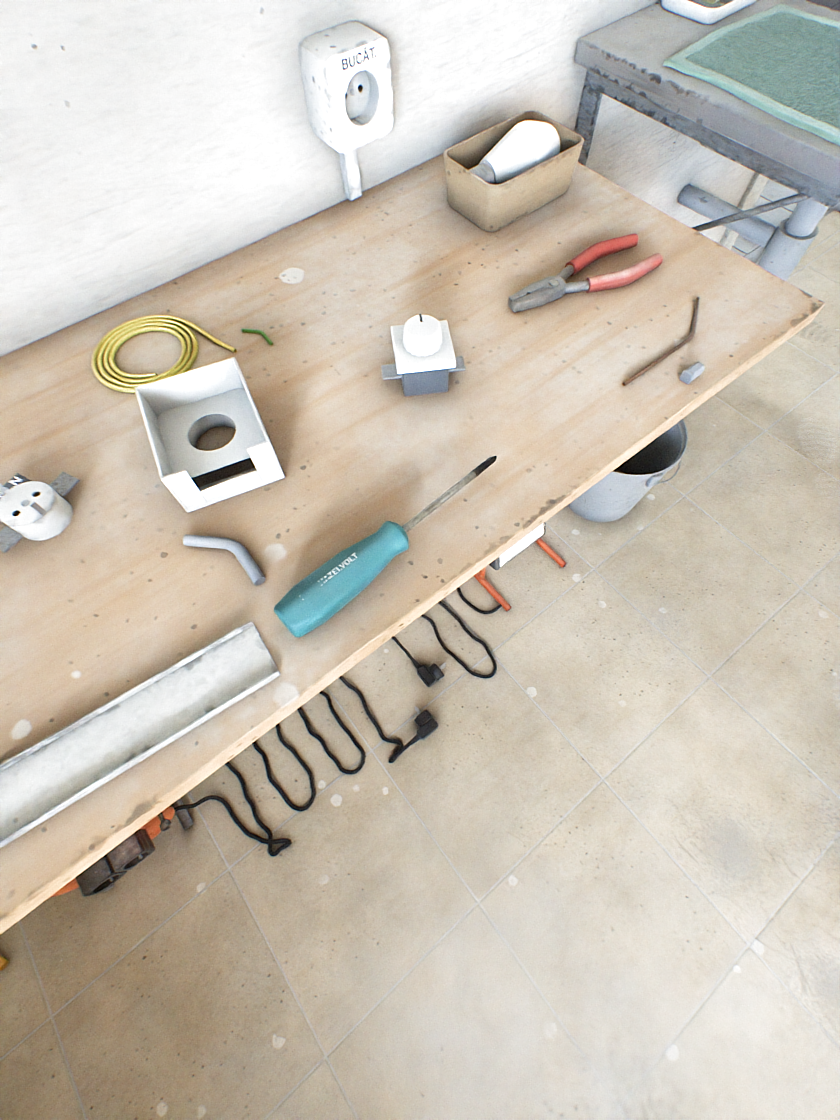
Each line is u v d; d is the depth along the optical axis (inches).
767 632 46.63
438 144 24.57
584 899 37.99
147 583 15.13
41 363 19.19
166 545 15.68
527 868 38.89
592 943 36.85
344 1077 34.06
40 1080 34.44
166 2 15.88
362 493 16.39
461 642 46.75
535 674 45.33
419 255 21.61
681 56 23.82
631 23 25.86
